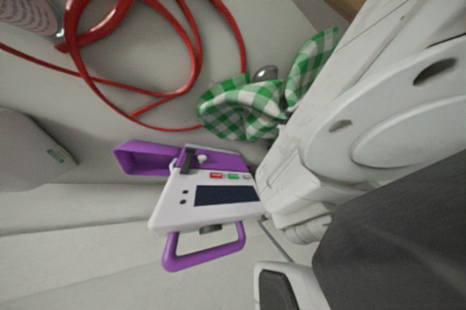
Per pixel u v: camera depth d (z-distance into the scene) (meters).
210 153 0.218
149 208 0.276
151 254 0.181
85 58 0.110
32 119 0.143
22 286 0.124
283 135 0.084
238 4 0.101
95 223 0.217
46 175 0.165
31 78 0.114
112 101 0.143
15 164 0.133
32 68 0.108
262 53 0.133
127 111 0.156
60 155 0.176
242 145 0.266
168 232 0.117
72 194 0.245
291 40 0.128
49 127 0.154
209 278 0.206
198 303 0.177
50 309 0.135
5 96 0.121
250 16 0.108
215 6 0.098
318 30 0.639
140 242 0.189
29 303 0.134
